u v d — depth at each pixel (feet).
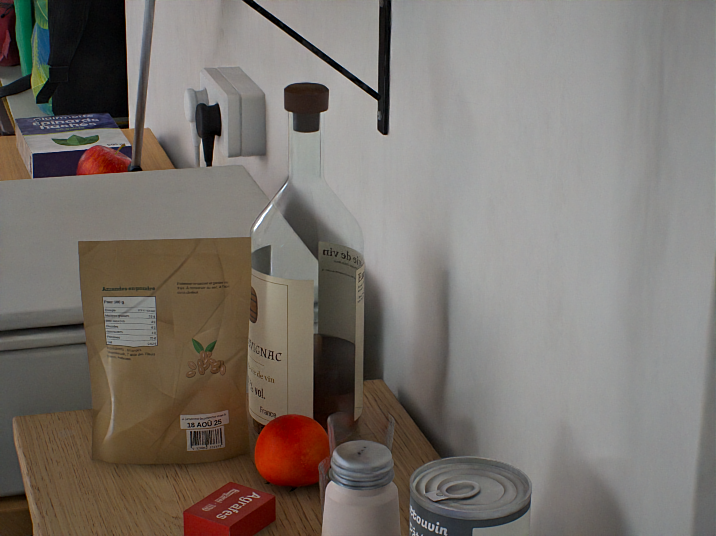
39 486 4.047
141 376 4.071
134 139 6.799
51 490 4.028
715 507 2.994
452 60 4.044
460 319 4.146
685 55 2.871
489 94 3.817
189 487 4.053
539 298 3.622
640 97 3.056
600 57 3.211
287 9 5.619
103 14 9.402
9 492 4.648
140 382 4.070
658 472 3.113
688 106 2.876
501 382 3.898
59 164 7.528
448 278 4.210
